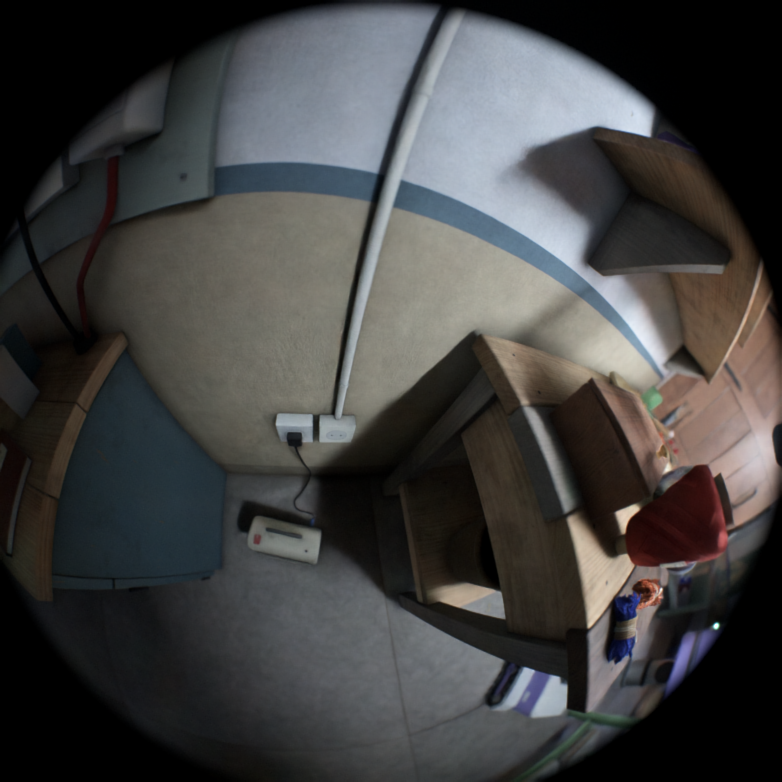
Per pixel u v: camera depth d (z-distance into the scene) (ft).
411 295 0.957
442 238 0.729
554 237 0.672
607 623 0.304
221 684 0.867
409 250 0.771
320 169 0.462
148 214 0.358
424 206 0.615
